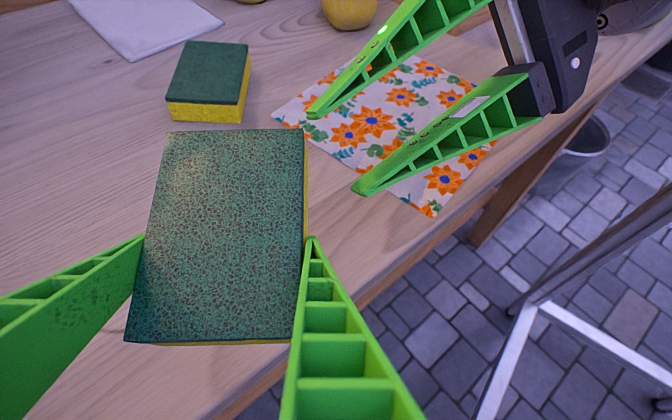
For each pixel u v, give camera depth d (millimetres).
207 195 163
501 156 370
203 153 172
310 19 507
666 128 1696
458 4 175
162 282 146
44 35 448
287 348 252
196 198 162
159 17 478
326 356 91
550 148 864
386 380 77
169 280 147
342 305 106
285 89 413
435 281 1175
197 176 167
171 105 354
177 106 355
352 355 91
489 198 1106
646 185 1476
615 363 1056
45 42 440
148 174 331
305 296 110
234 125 374
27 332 96
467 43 493
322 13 518
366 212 320
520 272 1212
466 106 196
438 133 188
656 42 524
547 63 198
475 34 508
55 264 275
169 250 152
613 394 1008
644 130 1678
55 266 274
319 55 457
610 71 473
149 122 370
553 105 202
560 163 1232
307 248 149
